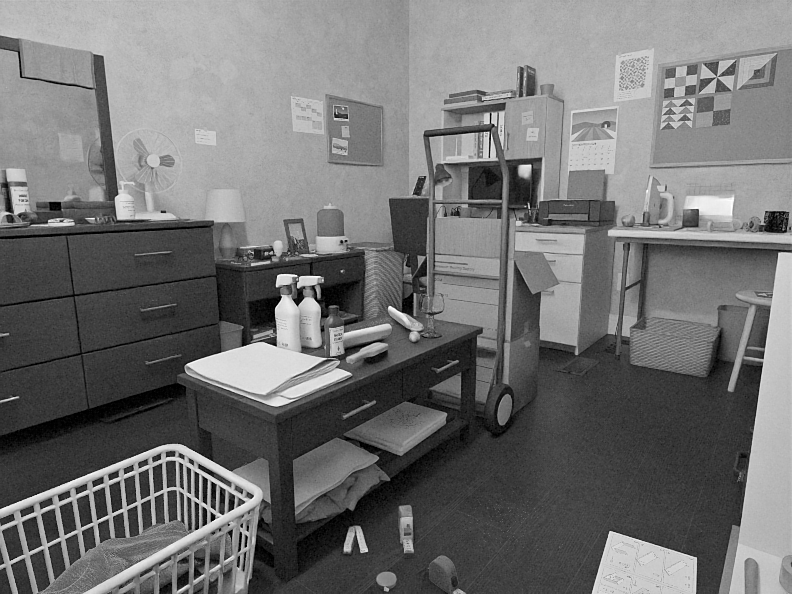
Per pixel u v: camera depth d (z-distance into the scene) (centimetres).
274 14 305.1
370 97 379.5
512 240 198.1
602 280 319.2
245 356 143.4
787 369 121.1
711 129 290.0
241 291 260.1
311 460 152.6
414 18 401.2
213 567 115.3
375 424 177.2
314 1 327.8
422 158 416.6
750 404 226.5
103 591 86.7
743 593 116.6
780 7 265.0
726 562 128.6
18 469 175.8
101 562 109.3
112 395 208.6
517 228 304.5
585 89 330.5
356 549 134.9
